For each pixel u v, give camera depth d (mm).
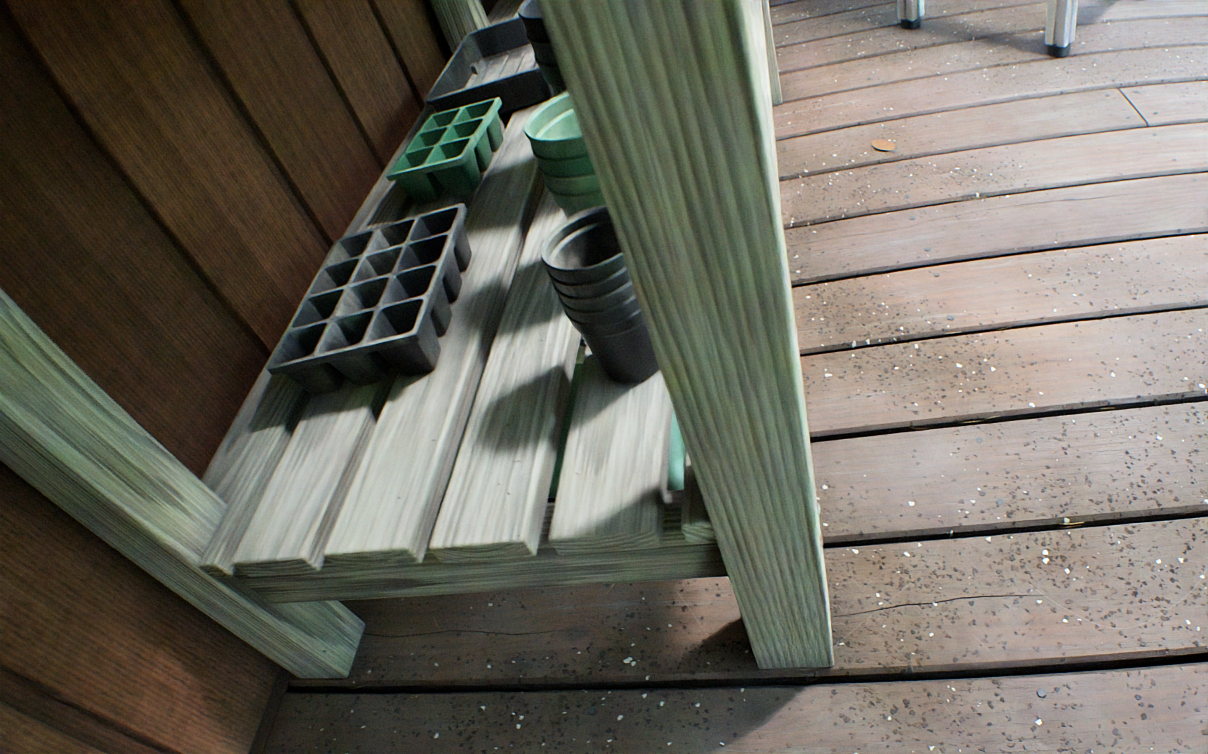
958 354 823
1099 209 913
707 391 375
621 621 729
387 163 1100
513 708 703
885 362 847
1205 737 514
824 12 1569
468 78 1152
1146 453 677
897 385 820
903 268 951
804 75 1382
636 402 569
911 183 1057
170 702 648
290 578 627
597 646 719
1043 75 1162
